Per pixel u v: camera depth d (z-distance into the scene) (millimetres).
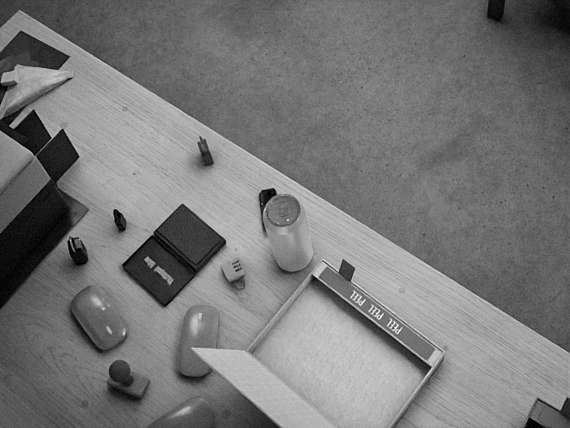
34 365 1474
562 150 2678
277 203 1433
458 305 1498
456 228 2563
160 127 1696
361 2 2988
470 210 2589
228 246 1567
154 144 1677
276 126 2757
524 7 2952
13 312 1521
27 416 1051
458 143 2703
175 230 1570
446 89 2802
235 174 1639
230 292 1524
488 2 2883
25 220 1516
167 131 1691
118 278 1545
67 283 1544
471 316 1488
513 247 2527
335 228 1577
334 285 1497
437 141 2709
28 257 1566
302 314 1497
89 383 1455
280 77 2848
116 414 1428
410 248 2537
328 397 1426
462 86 2805
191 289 1530
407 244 2543
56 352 1483
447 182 2638
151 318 1506
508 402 1415
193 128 1692
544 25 2912
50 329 1503
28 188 1483
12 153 1454
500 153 2680
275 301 1513
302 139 2730
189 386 1446
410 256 1545
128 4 3019
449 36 2904
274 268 1543
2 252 1501
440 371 1444
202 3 3010
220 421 1417
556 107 2754
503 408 1411
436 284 1518
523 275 2484
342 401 1422
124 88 1743
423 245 2540
